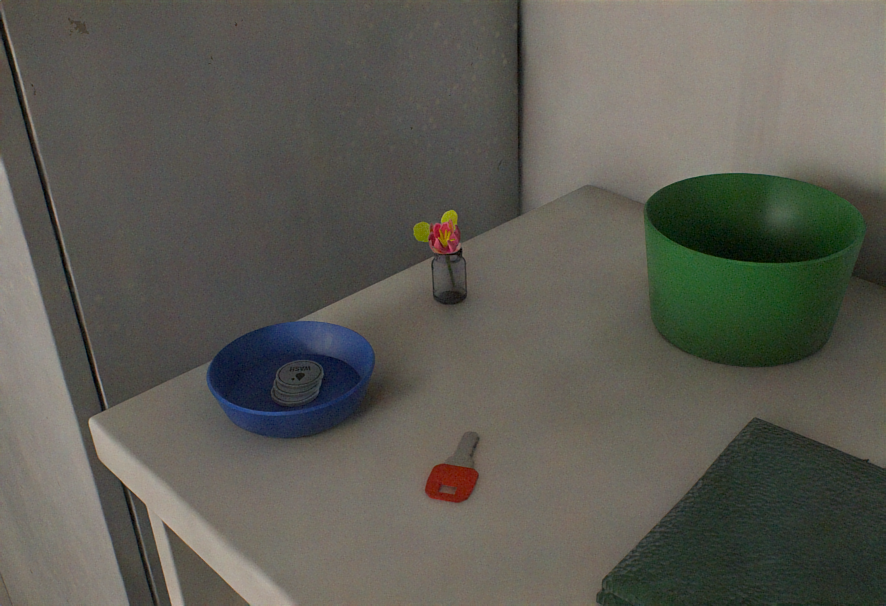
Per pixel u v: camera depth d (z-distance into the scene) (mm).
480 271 662
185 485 486
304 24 632
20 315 621
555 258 673
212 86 602
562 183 803
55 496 742
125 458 512
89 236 580
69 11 527
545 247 688
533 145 811
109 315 608
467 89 753
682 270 535
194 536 476
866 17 573
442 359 573
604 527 450
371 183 719
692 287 536
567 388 543
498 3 744
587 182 783
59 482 715
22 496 833
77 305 594
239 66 610
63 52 532
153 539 694
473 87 756
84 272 586
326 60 653
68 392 609
